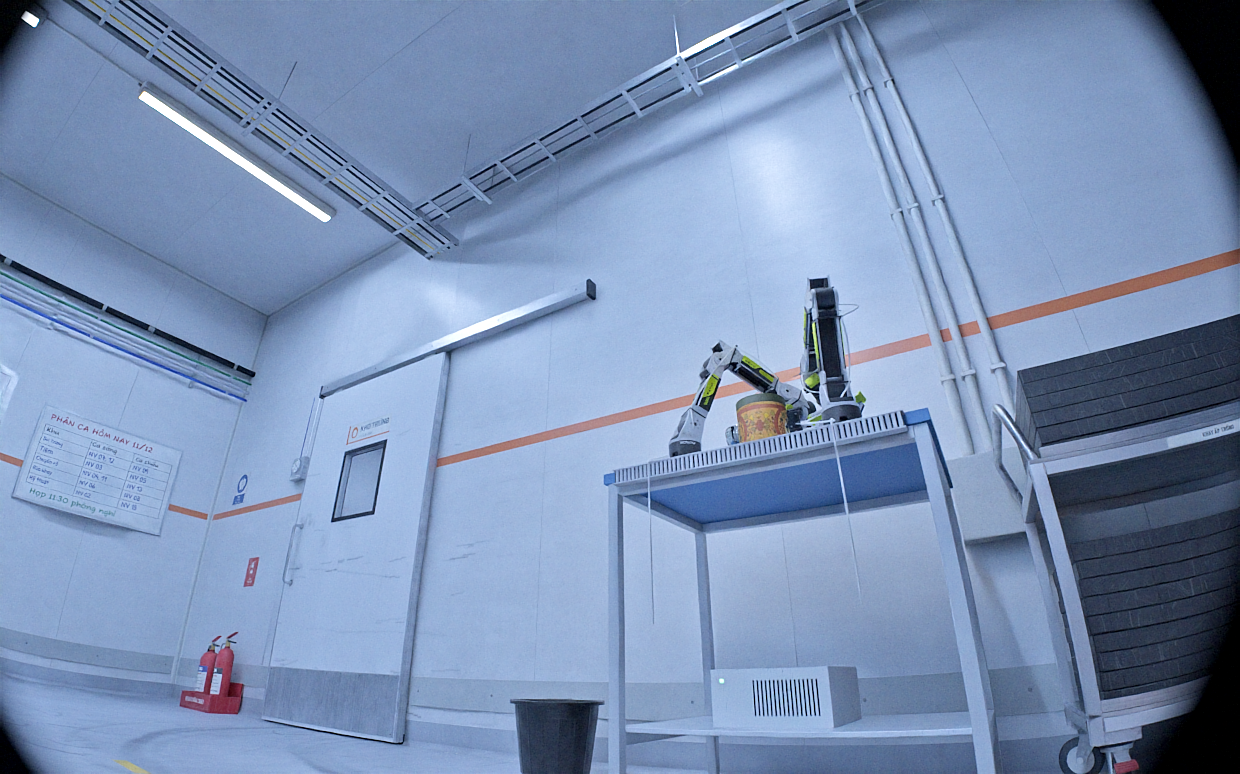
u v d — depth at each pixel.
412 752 2.497
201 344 5.140
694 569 2.323
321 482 3.948
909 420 1.270
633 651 2.326
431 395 3.632
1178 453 1.223
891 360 2.209
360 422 3.961
